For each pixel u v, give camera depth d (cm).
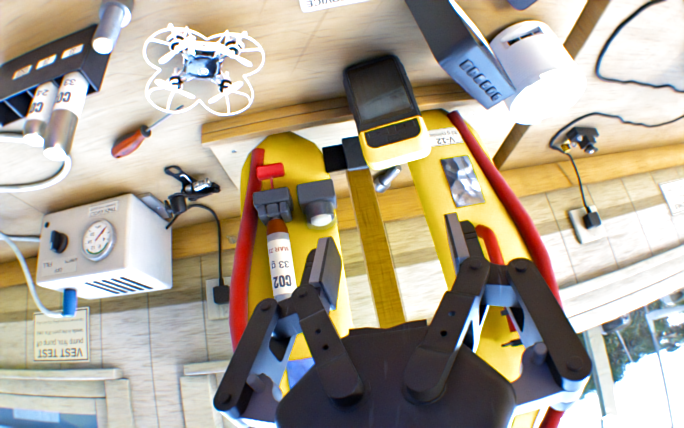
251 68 36.7
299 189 38.4
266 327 14.5
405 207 72.5
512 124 57.2
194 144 47.3
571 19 34.8
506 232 39.7
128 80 33.5
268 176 40.9
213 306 66.5
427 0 28.1
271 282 38.5
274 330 15.7
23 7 20.8
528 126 59.1
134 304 68.0
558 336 9.9
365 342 12.6
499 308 36.3
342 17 32.5
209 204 65.4
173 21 28.4
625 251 68.4
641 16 33.5
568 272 67.4
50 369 61.8
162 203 60.9
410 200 73.1
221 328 66.0
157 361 63.3
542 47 32.6
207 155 50.5
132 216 52.5
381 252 51.9
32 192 46.9
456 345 10.6
